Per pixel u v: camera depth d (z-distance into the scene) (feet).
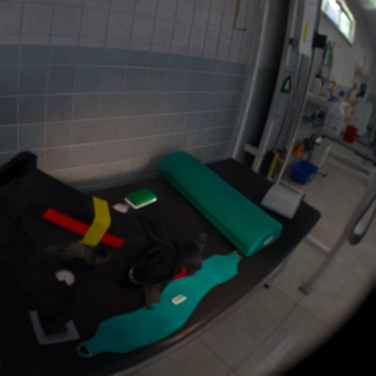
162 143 4.380
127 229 1.140
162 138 4.338
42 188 0.968
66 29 2.902
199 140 4.887
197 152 4.988
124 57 3.440
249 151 5.811
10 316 1.445
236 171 4.280
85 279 1.989
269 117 5.305
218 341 2.753
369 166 9.762
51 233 2.458
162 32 3.606
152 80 3.813
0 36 2.529
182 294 1.914
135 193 3.230
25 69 2.818
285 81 4.831
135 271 1.339
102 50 3.241
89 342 1.377
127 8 3.198
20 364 1.068
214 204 2.946
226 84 4.754
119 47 3.348
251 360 2.310
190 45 3.958
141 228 1.235
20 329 1.360
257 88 5.419
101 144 3.742
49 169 3.436
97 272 2.090
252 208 2.742
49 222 1.001
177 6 3.322
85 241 1.078
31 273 1.091
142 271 1.360
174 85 4.069
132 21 3.074
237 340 2.727
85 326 1.526
